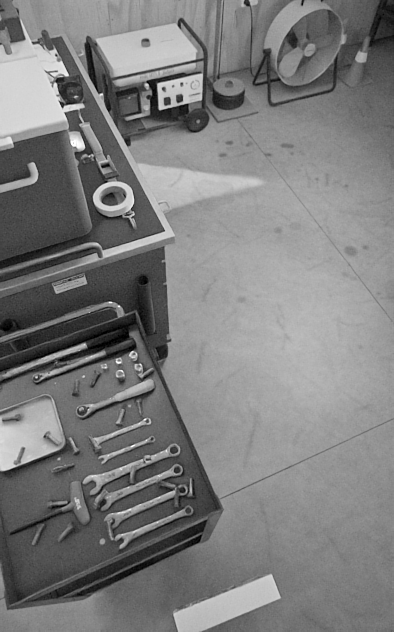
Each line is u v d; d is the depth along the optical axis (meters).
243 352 2.128
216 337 2.166
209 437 1.915
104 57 2.580
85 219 1.197
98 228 1.256
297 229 2.536
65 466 1.050
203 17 2.909
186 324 2.199
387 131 3.012
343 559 1.685
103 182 1.351
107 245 1.225
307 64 3.197
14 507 1.012
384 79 3.330
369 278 2.370
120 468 1.056
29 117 0.945
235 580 1.642
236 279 2.346
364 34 3.523
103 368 1.173
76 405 1.140
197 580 1.639
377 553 1.698
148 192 1.338
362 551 1.700
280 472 1.846
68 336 1.184
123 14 2.701
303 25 2.862
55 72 1.643
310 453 1.889
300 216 2.588
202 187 2.692
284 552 1.693
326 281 2.353
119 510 1.015
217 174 2.754
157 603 1.599
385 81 3.317
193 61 2.601
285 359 2.113
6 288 1.151
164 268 1.421
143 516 1.009
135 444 1.088
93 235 1.242
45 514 1.006
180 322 2.205
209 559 1.675
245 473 1.841
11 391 1.155
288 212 2.602
